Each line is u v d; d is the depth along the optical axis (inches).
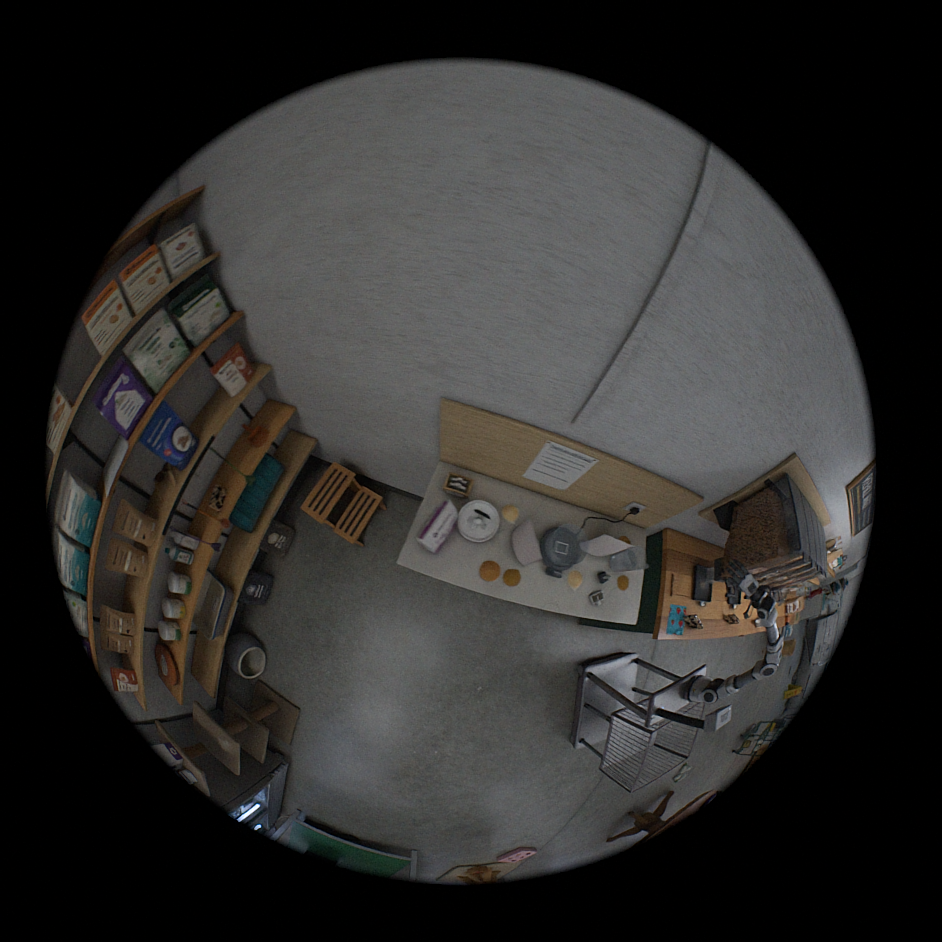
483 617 61.49
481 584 37.41
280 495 52.80
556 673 53.67
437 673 53.01
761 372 10.74
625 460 30.93
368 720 43.30
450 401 32.75
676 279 10.53
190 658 26.02
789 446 12.62
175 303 13.45
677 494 30.70
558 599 36.69
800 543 9.13
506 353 24.03
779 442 13.69
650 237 8.92
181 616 22.54
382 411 40.75
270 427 45.90
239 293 22.24
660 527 42.74
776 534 14.50
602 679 47.45
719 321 10.74
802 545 8.87
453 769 36.42
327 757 32.82
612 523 43.71
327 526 69.60
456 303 20.57
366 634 56.37
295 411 51.58
